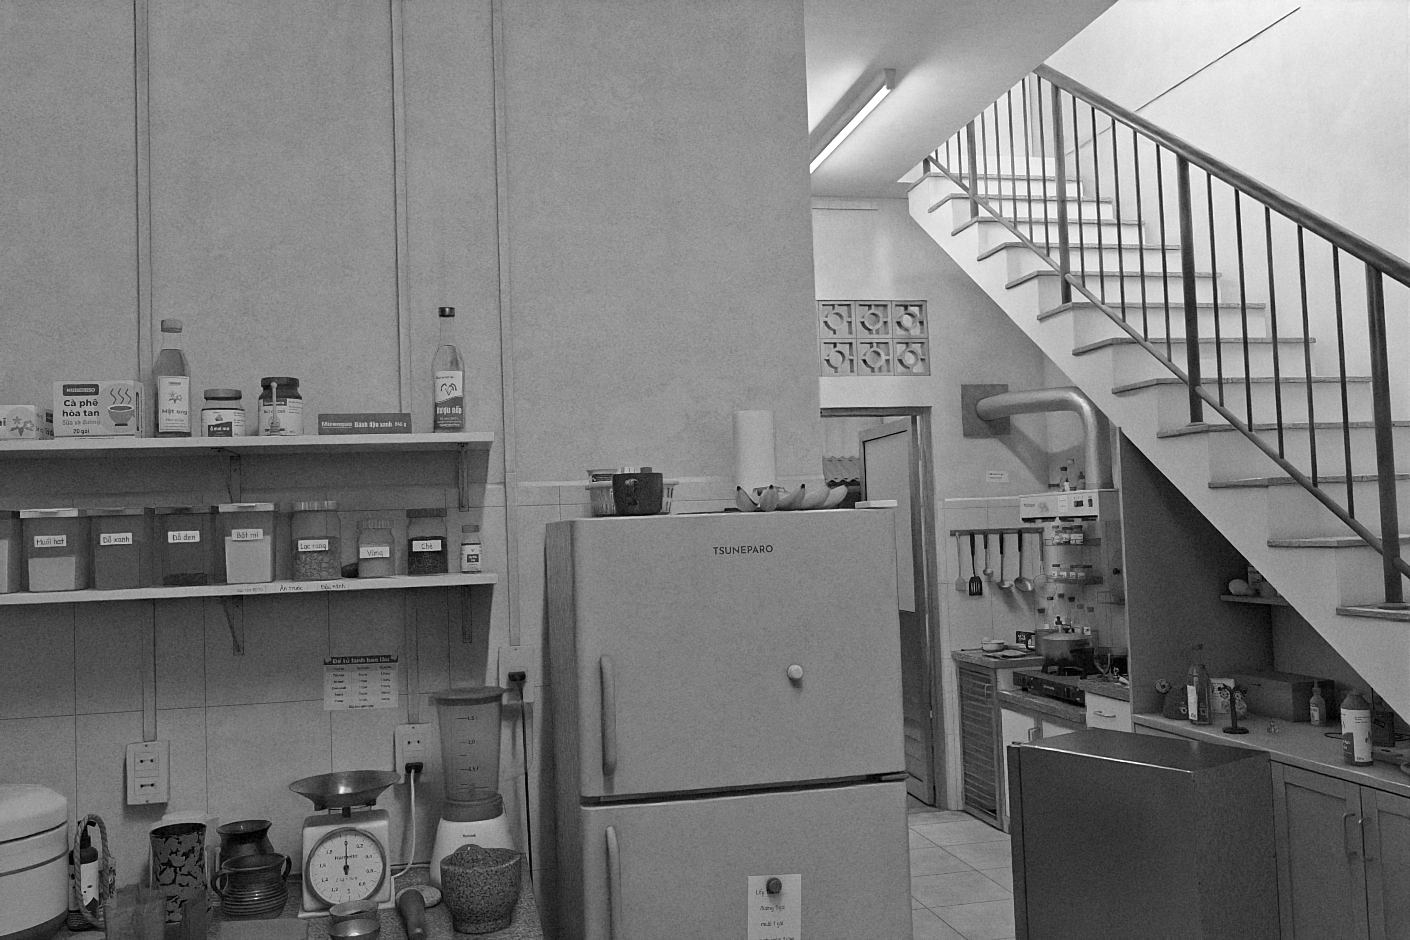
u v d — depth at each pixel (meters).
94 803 2.362
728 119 2.727
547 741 2.554
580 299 2.633
